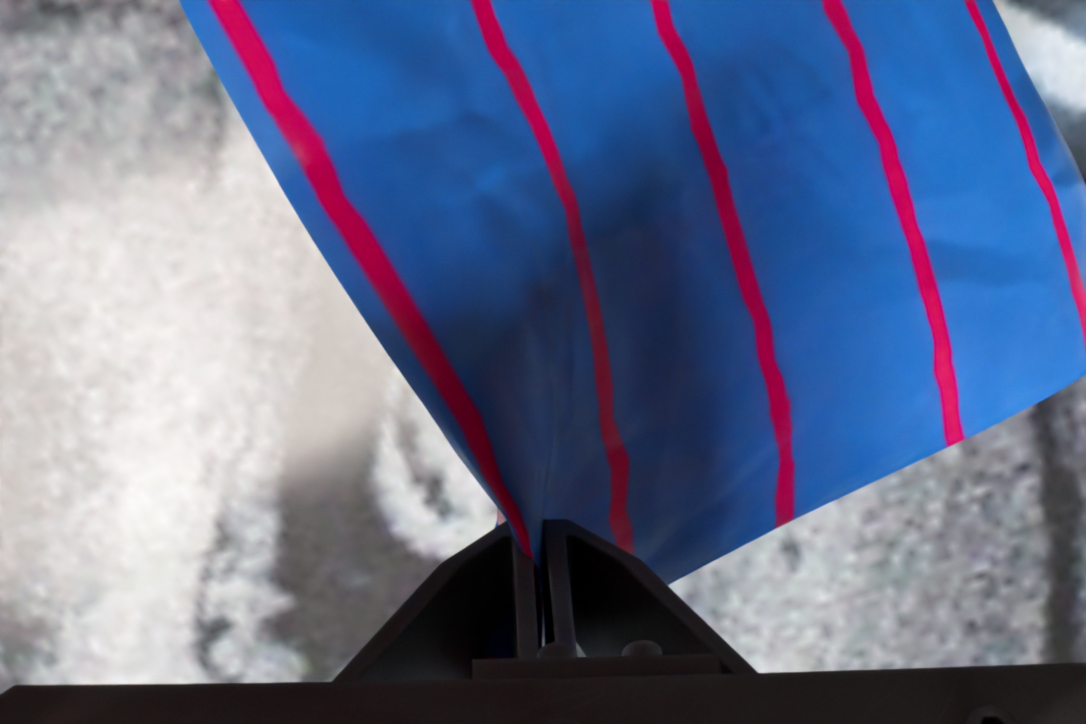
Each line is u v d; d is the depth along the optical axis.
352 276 0.238
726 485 0.285
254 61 0.235
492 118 0.249
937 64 0.307
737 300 0.282
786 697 0.183
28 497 0.390
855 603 0.393
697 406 0.278
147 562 0.395
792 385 0.290
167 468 0.387
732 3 0.284
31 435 0.386
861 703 0.183
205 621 0.399
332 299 0.374
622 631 0.247
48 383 0.382
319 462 0.386
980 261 0.309
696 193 0.277
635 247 0.268
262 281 0.373
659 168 0.272
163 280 0.374
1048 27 0.352
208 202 0.368
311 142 0.237
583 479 0.261
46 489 0.390
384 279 0.237
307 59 0.238
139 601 0.398
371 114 0.239
